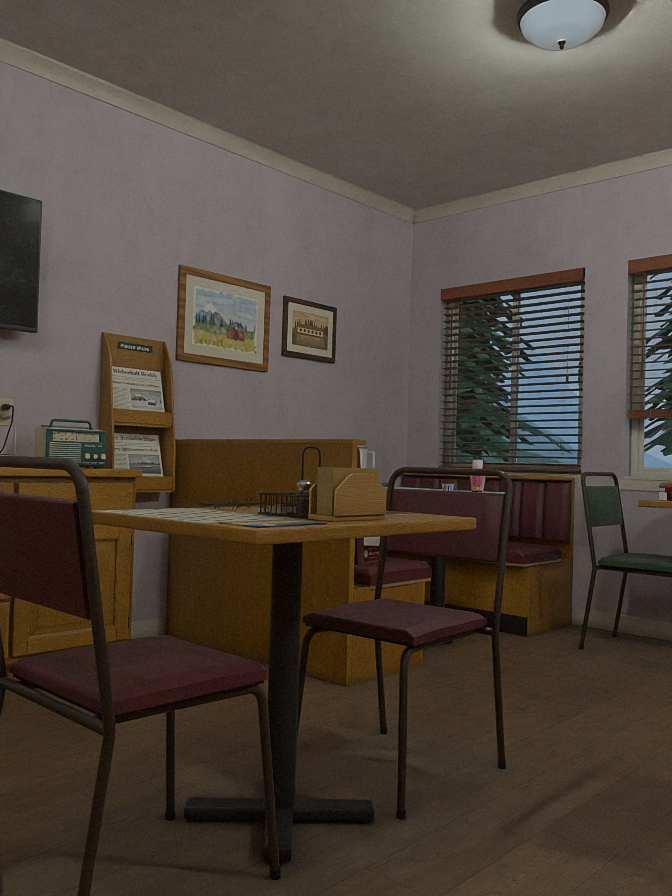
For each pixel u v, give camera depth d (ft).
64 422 11.818
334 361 16.023
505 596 14.170
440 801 6.926
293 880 5.547
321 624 7.357
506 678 11.050
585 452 15.031
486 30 10.380
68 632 10.348
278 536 5.091
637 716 9.496
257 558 11.657
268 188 14.770
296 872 5.657
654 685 10.902
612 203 14.844
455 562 14.905
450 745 8.327
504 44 10.710
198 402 13.620
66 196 11.820
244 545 11.860
